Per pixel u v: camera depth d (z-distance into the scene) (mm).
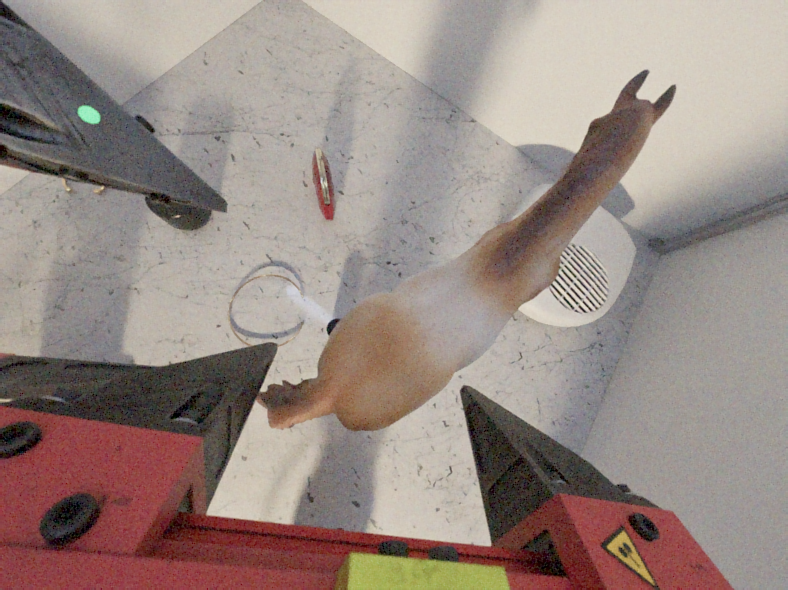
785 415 309
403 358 99
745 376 361
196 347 449
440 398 484
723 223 506
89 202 477
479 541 442
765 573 259
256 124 555
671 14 366
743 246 469
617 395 503
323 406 107
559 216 101
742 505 297
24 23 72
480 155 614
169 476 53
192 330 454
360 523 425
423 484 449
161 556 51
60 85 75
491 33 491
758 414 329
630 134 95
